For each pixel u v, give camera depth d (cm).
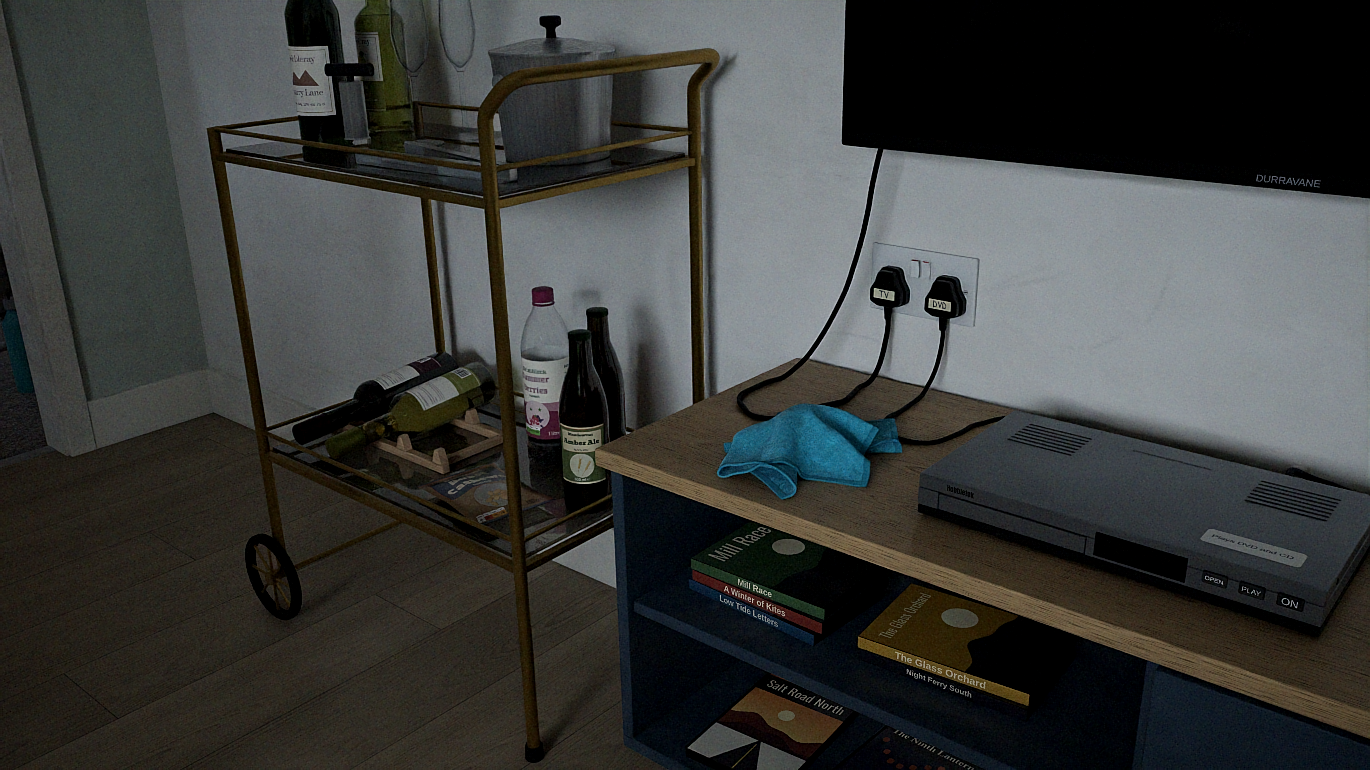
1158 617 96.1
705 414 140.2
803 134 150.7
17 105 233.8
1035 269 135.1
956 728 114.5
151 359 268.3
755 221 159.8
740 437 128.1
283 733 163.9
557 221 185.6
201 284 270.2
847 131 134.1
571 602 195.8
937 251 142.8
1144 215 125.3
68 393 253.8
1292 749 87.8
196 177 257.5
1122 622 95.5
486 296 202.8
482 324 205.7
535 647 183.3
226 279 261.8
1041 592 100.1
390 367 228.6
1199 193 121.0
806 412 128.0
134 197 257.4
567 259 186.6
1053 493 107.6
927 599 131.7
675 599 138.4
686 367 176.2
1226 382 124.6
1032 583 101.6
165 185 262.2
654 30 161.8
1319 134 102.9
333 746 161.0
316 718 167.0
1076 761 109.5
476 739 161.9
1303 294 117.2
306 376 250.8
